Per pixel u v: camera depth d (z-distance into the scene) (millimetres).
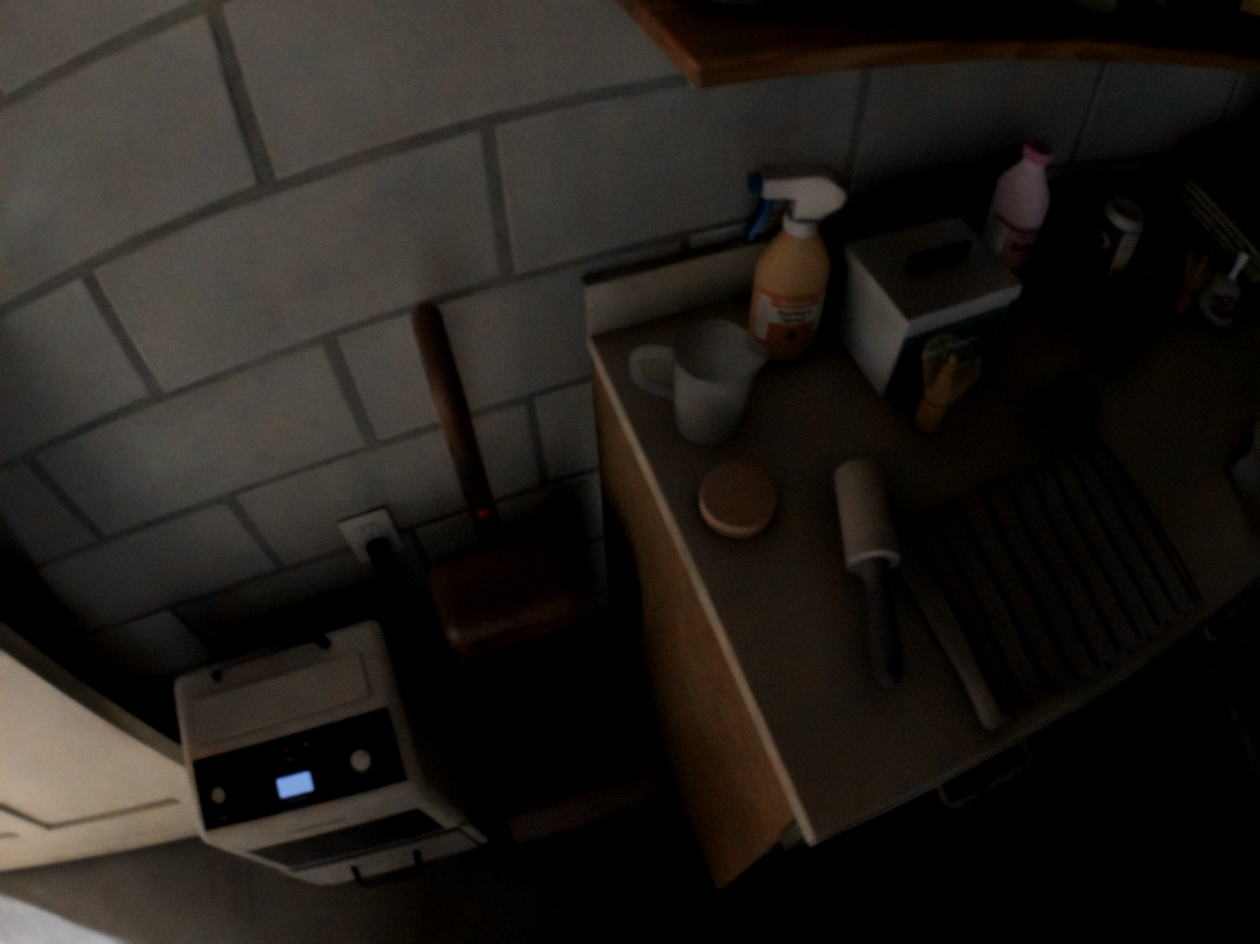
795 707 715
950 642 727
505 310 892
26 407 704
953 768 677
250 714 1034
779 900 1412
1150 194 1077
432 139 683
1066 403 888
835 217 945
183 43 503
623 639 1563
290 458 949
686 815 1493
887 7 510
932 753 686
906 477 840
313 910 1391
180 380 780
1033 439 865
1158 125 972
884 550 739
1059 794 1484
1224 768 1373
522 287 873
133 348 721
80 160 535
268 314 765
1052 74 838
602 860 1464
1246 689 1115
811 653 742
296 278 745
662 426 877
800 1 508
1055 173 1000
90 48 462
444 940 1373
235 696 1047
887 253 834
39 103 472
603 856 1469
